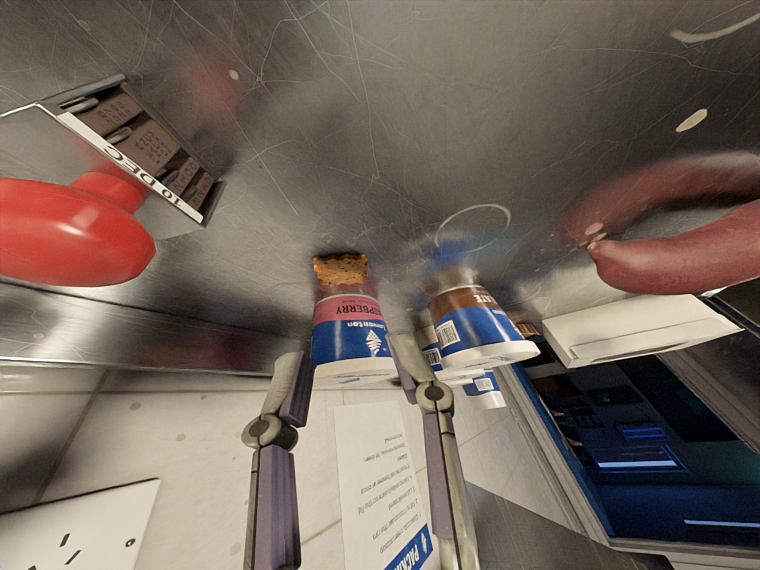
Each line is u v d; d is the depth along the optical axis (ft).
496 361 0.829
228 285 0.685
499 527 1.410
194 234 0.498
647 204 0.607
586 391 11.979
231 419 0.860
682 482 9.363
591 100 0.365
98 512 0.534
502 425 3.861
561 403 12.344
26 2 0.222
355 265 0.648
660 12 0.286
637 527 7.105
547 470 4.848
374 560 1.008
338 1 0.246
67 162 0.219
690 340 1.149
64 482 0.536
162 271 0.591
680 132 0.434
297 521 0.200
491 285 0.924
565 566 1.220
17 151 0.206
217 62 0.274
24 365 0.539
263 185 0.419
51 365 0.561
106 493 0.556
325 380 0.702
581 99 0.361
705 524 6.544
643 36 0.304
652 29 0.299
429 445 0.203
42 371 0.590
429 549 1.280
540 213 0.583
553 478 4.911
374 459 1.302
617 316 1.298
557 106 0.366
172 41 0.255
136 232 0.204
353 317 0.753
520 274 0.871
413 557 1.172
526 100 0.353
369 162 0.407
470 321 0.783
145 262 0.220
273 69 0.286
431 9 0.259
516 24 0.278
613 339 1.259
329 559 0.877
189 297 0.715
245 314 0.867
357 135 0.365
